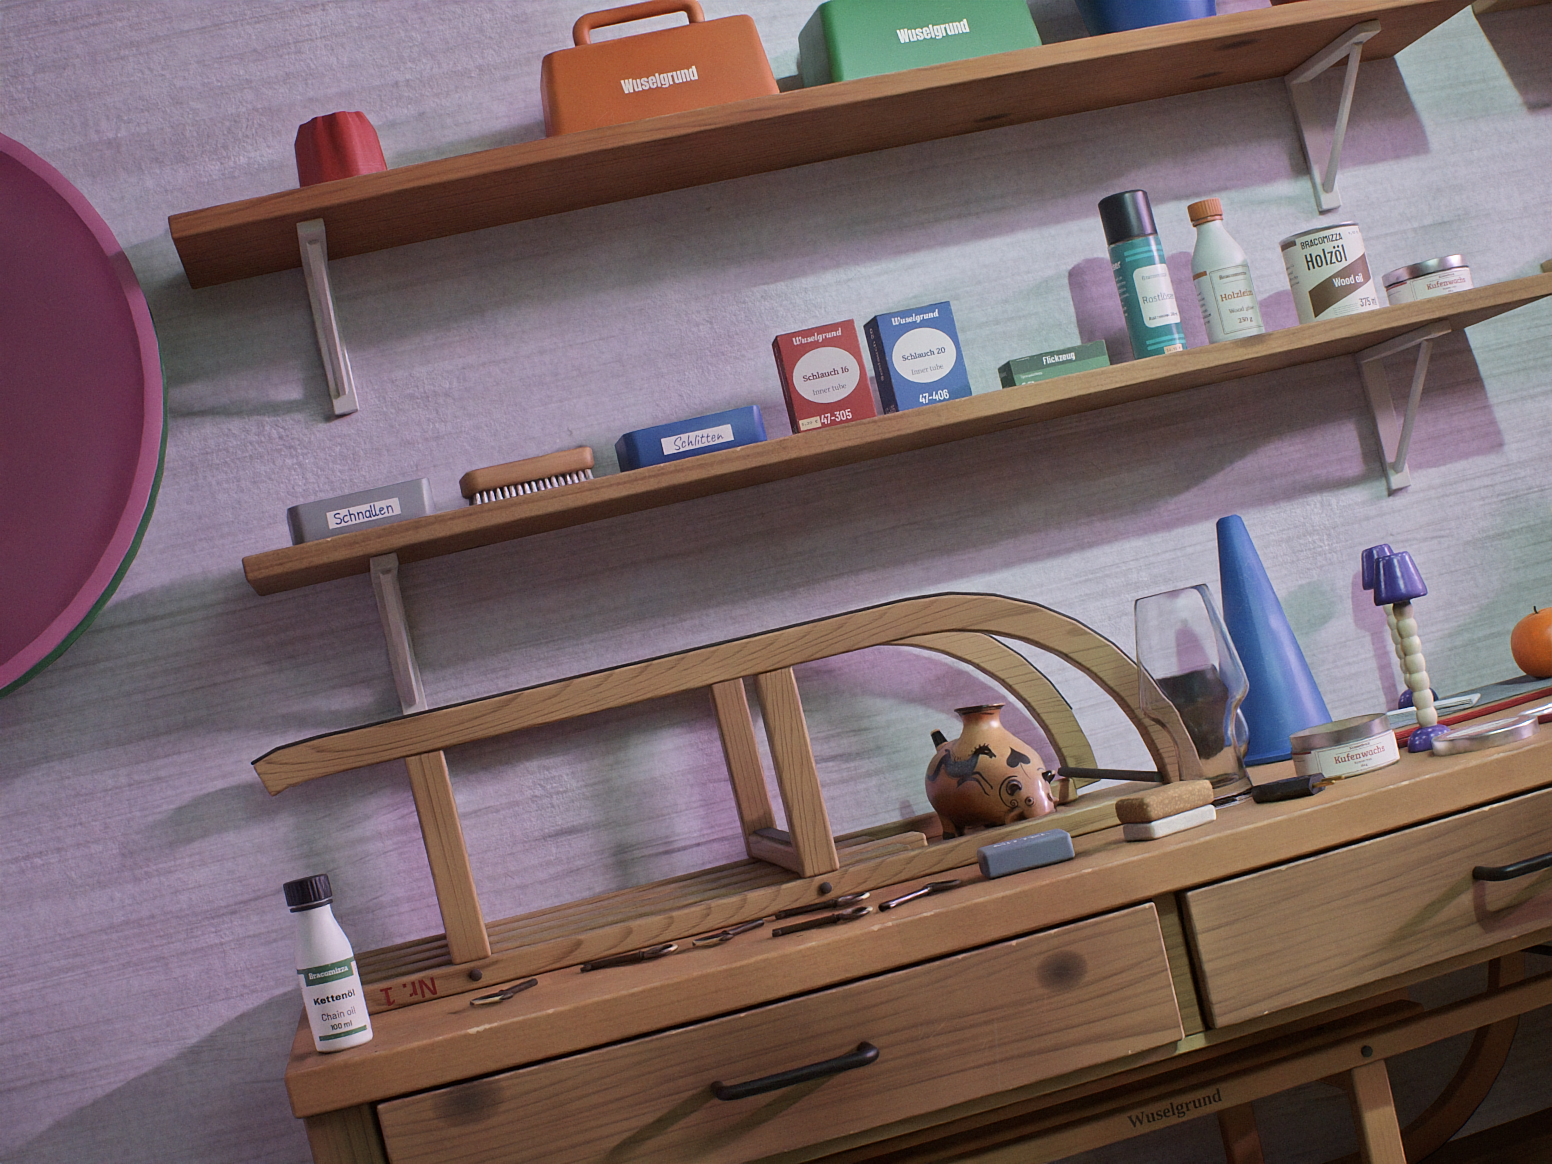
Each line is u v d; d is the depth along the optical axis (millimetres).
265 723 2159
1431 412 2389
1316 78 2395
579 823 2203
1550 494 2407
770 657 1878
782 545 2258
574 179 2108
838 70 2124
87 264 2032
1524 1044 2356
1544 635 2212
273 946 2144
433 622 2194
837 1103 1645
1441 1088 2336
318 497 2183
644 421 2243
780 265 2278
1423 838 1739
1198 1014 1714
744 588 2248
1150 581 2321
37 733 2121
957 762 2092
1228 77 2329
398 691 2172
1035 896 1680
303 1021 1871
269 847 2151
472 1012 1689
